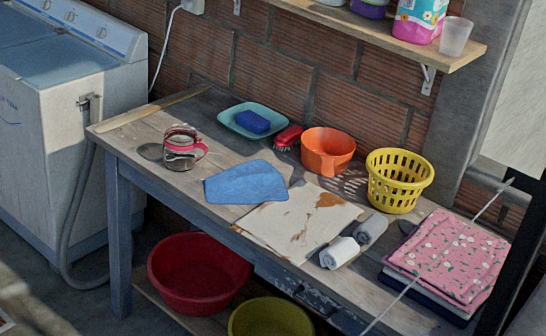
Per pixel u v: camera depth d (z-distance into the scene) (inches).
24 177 88.75
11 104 82.83
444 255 55.37
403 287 54.61
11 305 89.12
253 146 73.18
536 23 63.13
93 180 90.52
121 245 81.48
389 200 63.73
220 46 81.52
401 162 67.56
